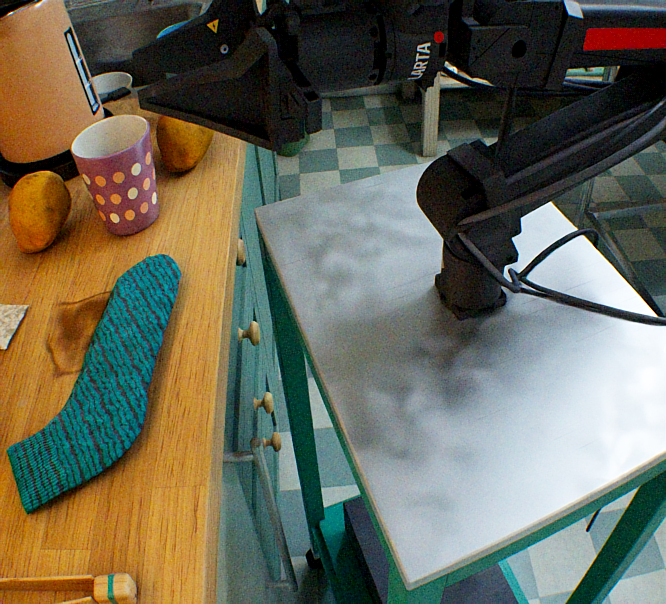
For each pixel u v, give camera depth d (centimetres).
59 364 50.3
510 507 41.8
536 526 41.3
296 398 87.7
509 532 40.5
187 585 36.3
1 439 44.7
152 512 40.1
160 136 67.5
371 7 35.7
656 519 57.0
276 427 131.6
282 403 160.8
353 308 57.0
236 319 91.8
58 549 38.1
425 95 224.5
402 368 51.6
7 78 63.0
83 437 42.8
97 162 55.3
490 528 40.8
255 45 30.0
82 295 56.5
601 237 171.8
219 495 44.7
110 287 57.0
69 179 72.1
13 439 44.7
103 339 49.8
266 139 33.4
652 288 182.6
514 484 43.1
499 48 37.4
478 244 47.5
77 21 120.5
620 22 40.6
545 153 44.3
